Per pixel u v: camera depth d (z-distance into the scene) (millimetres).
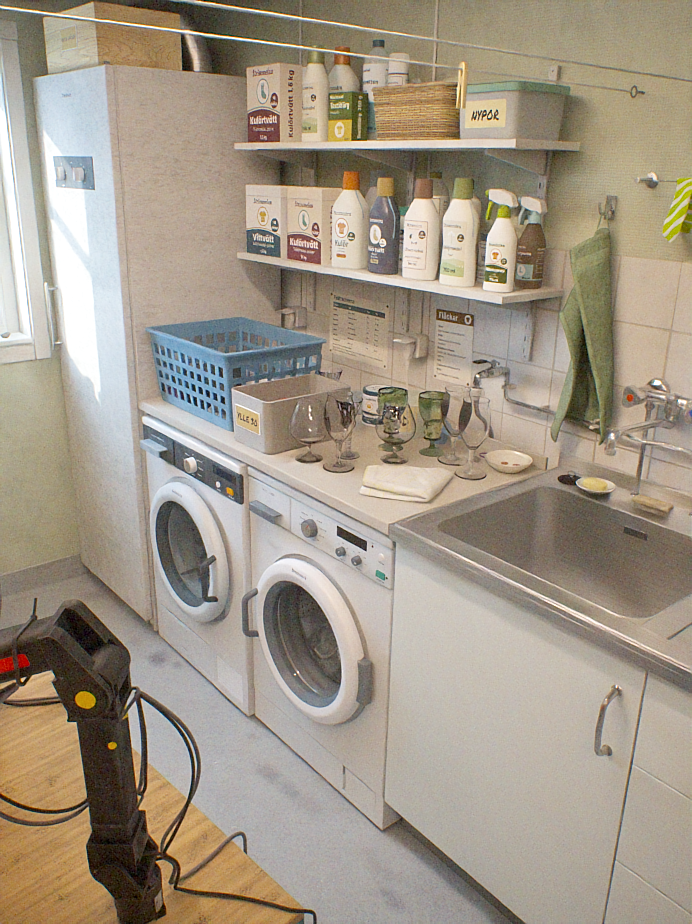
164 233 2557
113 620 3056
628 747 1414
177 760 2346
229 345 2776
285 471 2059
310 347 2422
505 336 2199
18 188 2802
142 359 2629
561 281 2025
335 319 2748
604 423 1967
